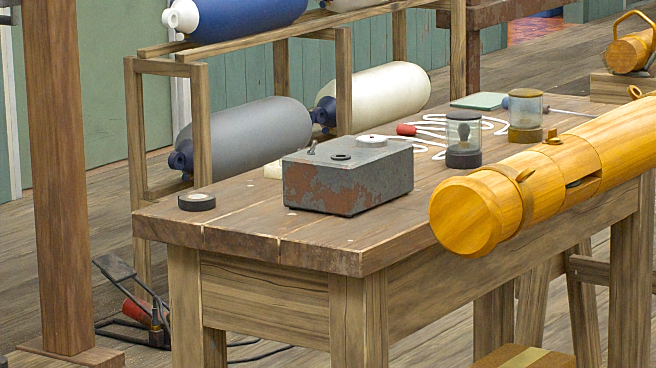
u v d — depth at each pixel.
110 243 5.507
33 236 5.607
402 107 5.466
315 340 2.689
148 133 6.755
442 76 8.277
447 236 2.354
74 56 4.206
